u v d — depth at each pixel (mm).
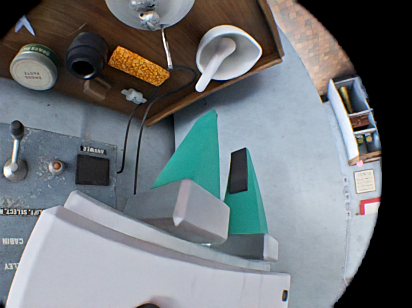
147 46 224
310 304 199
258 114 356
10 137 157
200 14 164
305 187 266
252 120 367
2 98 213
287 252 271
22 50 156
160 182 57
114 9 101
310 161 262
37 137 187
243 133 384
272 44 198
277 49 190
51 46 183
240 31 147
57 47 189
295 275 245
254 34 187
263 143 344
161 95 370
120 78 299
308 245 242
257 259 56
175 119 578
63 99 321
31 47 161
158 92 357
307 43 759
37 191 179
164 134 574
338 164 217
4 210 141
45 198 186
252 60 196
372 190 888
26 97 254
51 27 148
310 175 260
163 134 570
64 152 216
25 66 172
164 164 548
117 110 424
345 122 1021
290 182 291
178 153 66
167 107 426
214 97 459
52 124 299
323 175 240
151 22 93
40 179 185
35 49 165
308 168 264
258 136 354
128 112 440
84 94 334
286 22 650
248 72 257
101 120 395
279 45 179
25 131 174
